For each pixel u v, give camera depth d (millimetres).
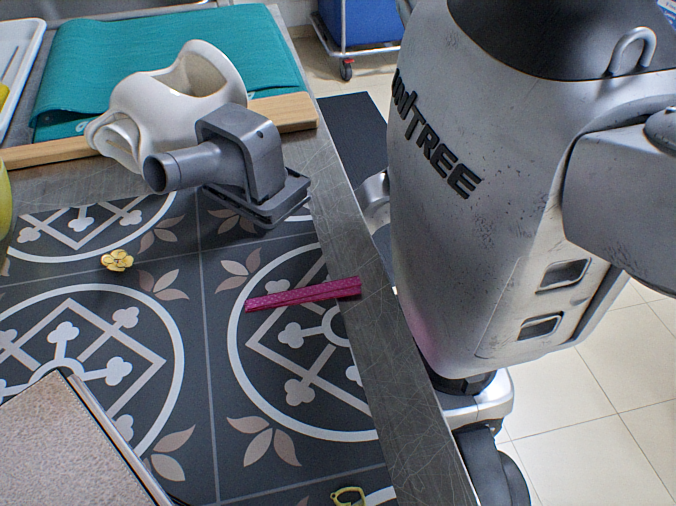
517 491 521
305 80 712
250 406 372
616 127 243
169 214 519
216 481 335
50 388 362
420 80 329
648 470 1205
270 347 406
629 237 227
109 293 449
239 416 366
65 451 330
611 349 1439
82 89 680
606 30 252
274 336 413
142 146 493
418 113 326
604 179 227
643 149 212
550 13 260
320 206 527
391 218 457
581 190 238
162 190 429
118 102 500
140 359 401
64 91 662
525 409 1322
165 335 416
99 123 515
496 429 568
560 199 253
